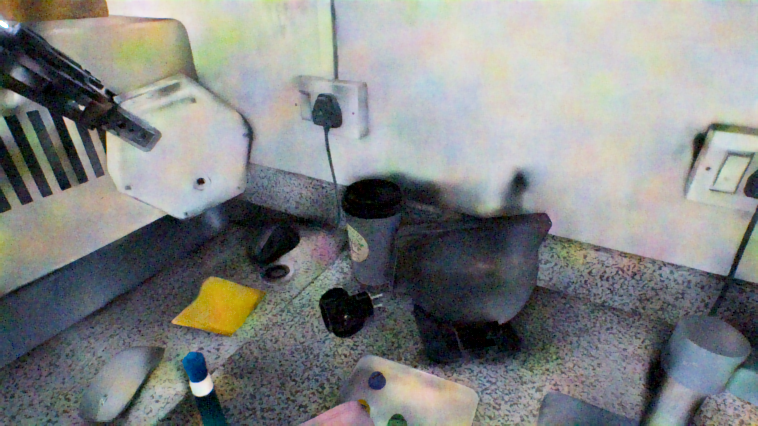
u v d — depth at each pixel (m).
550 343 0.577
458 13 0.570
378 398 0.500
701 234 0.554
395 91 0.667
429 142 0.680
